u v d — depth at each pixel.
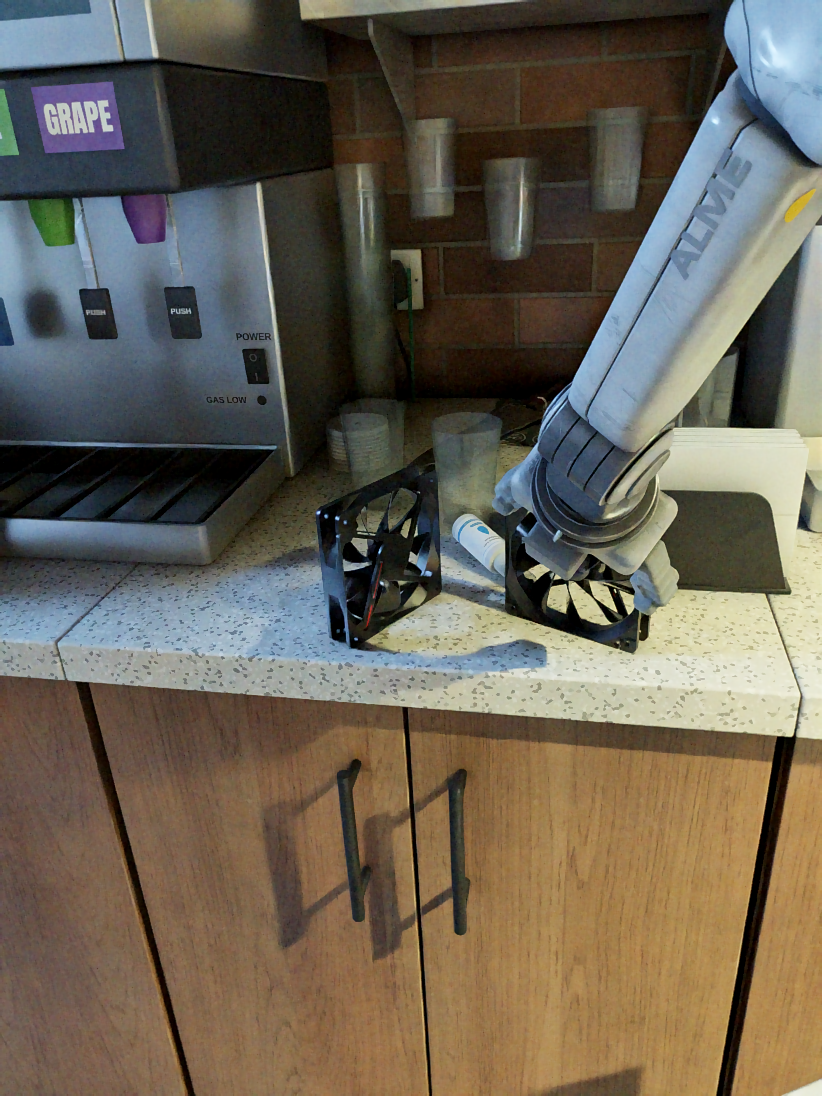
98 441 1.084
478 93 1.170
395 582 0.737
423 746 0.733
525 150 1.189
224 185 0.918
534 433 1.163
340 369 1.232
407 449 1.135
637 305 0.297
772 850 0.718
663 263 0.280
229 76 0.824
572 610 0.704
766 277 0.291
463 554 0.848
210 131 0.787
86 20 0.686
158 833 0.846
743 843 0.712
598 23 1.108
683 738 0.678
